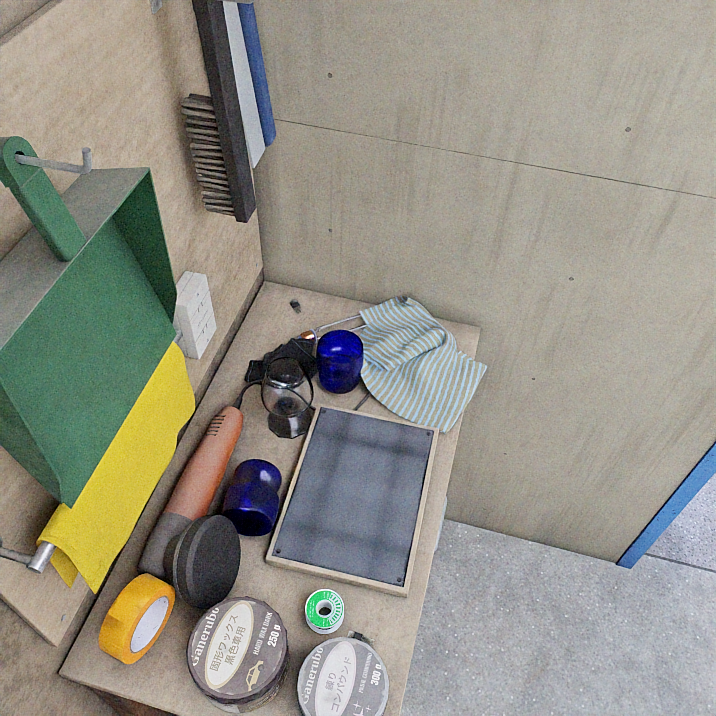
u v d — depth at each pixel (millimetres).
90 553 754
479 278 1263
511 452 1658
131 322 726
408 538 1031
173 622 965
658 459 1526
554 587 1884
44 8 606
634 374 1344
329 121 1096
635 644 1791
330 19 970
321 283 1386
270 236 1325
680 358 1280
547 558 1938
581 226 1118
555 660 1759
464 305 1326
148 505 1080
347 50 998
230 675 845
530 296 1263
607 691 1715
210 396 1222
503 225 1158
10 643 795
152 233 690
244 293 1285
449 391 1223
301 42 1007
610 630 1813
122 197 597
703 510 2052
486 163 1077
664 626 1824
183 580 899
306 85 1058
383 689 851
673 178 1013
